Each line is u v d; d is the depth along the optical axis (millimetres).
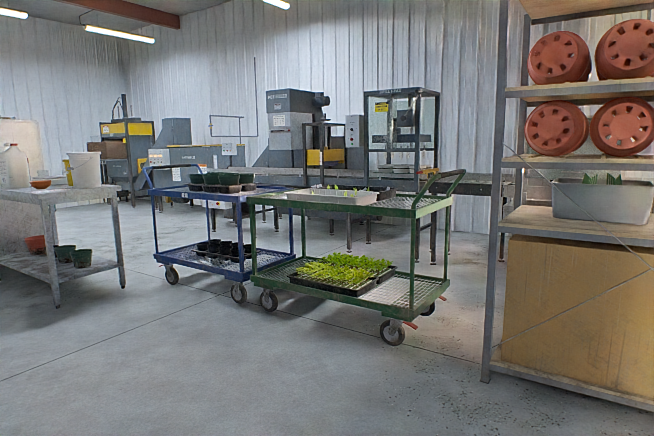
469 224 5432
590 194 1857
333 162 4864
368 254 4438
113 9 6778
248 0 6893
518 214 2085
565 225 1797
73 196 3092
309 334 2597
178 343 2499
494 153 1851
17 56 7432
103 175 8650
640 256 1629
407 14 5439
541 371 1901
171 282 3539
